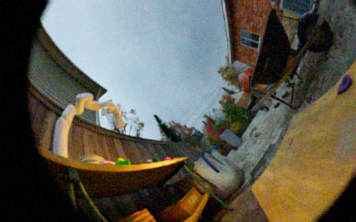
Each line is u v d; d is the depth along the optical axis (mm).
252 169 901
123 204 257
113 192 239
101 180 166
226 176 842
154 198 587
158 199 606
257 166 854
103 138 796
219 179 822
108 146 777
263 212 177
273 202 201
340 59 191
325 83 375
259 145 1383
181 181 897
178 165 897
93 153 477
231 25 4679
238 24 4335
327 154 124
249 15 3489
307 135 385
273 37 638
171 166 756
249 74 2390
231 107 8940
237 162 1839
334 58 267
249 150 1726
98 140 686
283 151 578
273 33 621
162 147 2014
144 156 1249
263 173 601
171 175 839
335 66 256
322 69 453
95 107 533
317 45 447
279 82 905
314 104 464
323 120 281
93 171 135
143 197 506
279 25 601
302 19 440
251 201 363
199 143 5095
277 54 712
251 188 538
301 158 305
